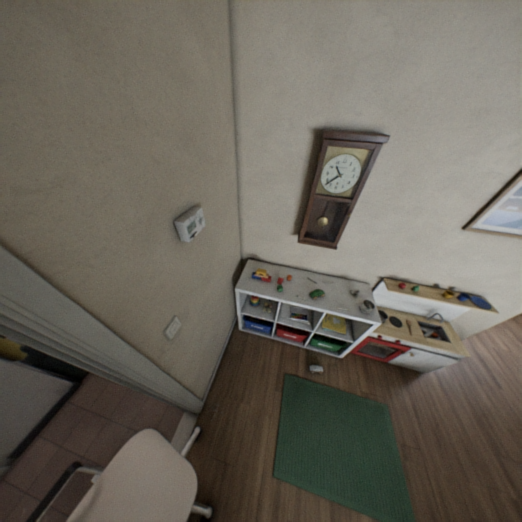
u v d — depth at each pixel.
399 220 1.069
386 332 1.390
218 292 1.234
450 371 1.653
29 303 0.295
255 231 1.409
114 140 0.383
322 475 1.142
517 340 1.917
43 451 1.174
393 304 1.517
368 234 1.180
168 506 0.778
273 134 0.941
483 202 0.904
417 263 1.230
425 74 0.682
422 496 1.100
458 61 0.644
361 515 1.038
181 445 1.220
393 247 1.196
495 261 1.085
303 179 1.053
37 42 0.256
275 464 1.169
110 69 0.350
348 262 1.377
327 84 0.767
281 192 1.141
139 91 0.414
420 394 1.505
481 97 0.685
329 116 0.835
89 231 0.371
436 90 0.702
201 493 1.073
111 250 0.425
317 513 1.037
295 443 1.247
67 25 0.281
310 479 1.128
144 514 0.758
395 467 1.181
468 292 1.281
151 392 0.709
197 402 1.232
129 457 0.881
